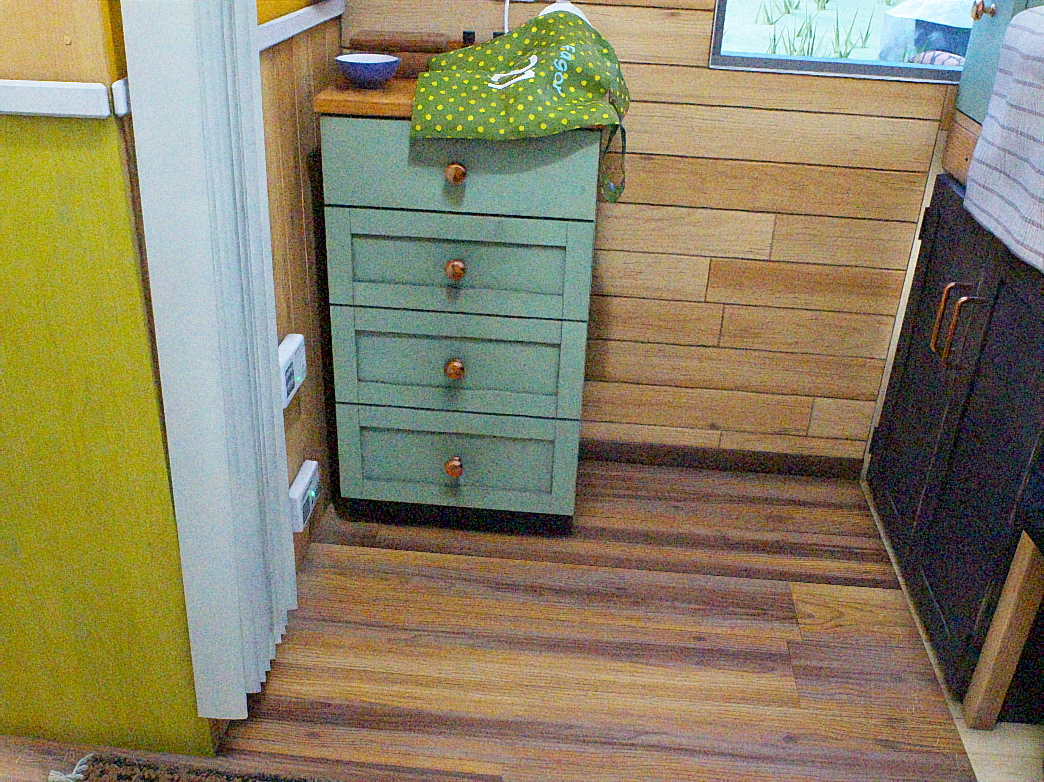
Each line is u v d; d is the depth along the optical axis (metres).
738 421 1.969
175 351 1.026
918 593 1.606
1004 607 1.322
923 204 1.735
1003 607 1.325
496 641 1.540
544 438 1.653
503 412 1.636
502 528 1.806
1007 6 1.446
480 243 1.509
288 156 1.450
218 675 1.225
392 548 1.743
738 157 1.724
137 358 1.030
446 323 1.568
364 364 1.624
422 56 1.546
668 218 1.786
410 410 1.649
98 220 0.961
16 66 0.895
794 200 1.751
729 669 1.504
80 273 0.989
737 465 2.011
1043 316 1.233
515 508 1.724
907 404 1.748
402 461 1.707
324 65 1.600
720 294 1.846
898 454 1.777
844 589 1.688
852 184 1.729
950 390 1.534
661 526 1.835
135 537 1.144
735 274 1.825
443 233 1.498
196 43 0.898
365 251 1.531
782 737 1.385
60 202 0.955
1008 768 1.345
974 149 1.474
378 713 1.397
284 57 1.395
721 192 1.756
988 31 1.515
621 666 1.501
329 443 1.822
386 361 1.618
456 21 1.656
